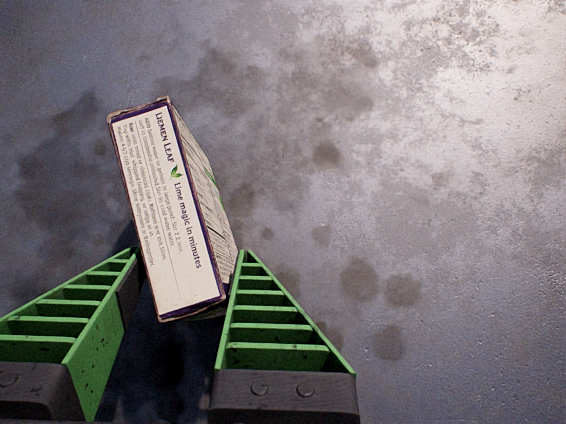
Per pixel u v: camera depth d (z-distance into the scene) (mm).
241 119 261
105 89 271
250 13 275
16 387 119
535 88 254
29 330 146
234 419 117
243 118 261
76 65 275
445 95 257
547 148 247
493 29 263
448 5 268
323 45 268
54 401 120
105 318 152
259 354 135
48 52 278
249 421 118
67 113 269
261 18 274
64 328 145
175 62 271
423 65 261
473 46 262
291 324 144
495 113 253
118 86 271
